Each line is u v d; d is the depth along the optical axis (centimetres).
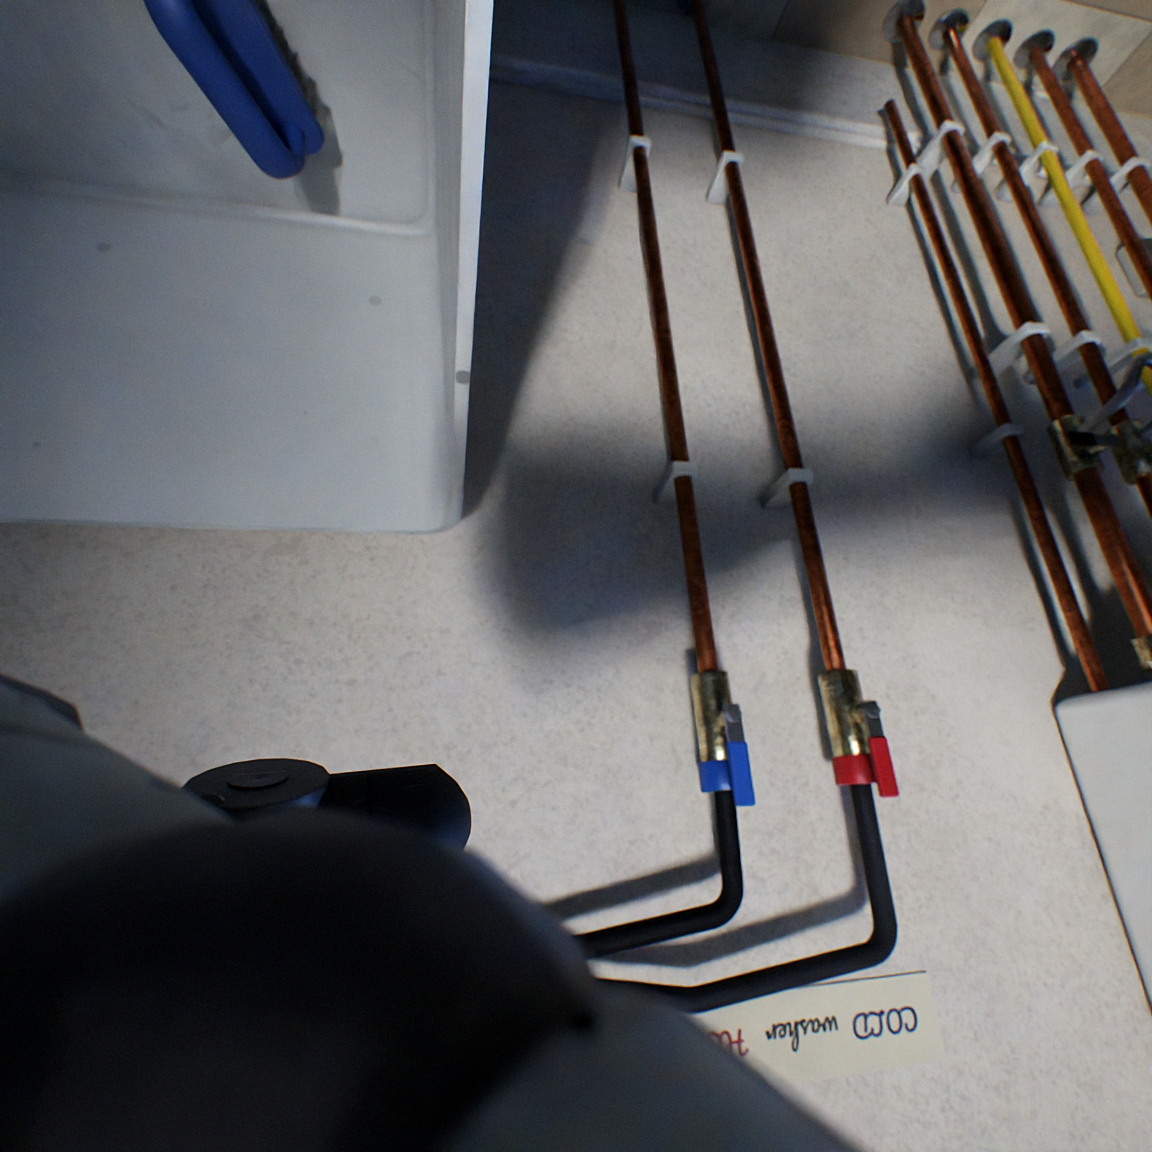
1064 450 67.3
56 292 51.4
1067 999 53.3
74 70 46.2
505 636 55.3
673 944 48.9
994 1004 52.0
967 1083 49.4
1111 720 57.3
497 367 65.9
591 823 51.0
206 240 55.7
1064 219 97.6
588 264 74.0
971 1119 48.5
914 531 68.8
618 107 86.0
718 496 65.4
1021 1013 52.1
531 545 59.1
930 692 61.7
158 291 53.2
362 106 49.6
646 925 44.1
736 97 88.5
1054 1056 51.4
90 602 49.7
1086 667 60.9
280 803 10.8
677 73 88.7
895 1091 48.2
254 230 57.0
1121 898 56.3
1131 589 61.1
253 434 50.9
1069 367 84.5
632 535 61.6
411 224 59.6
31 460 46.9
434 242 58.8
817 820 54.8
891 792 47.7
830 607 56.0
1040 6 94.8
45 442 47.5
